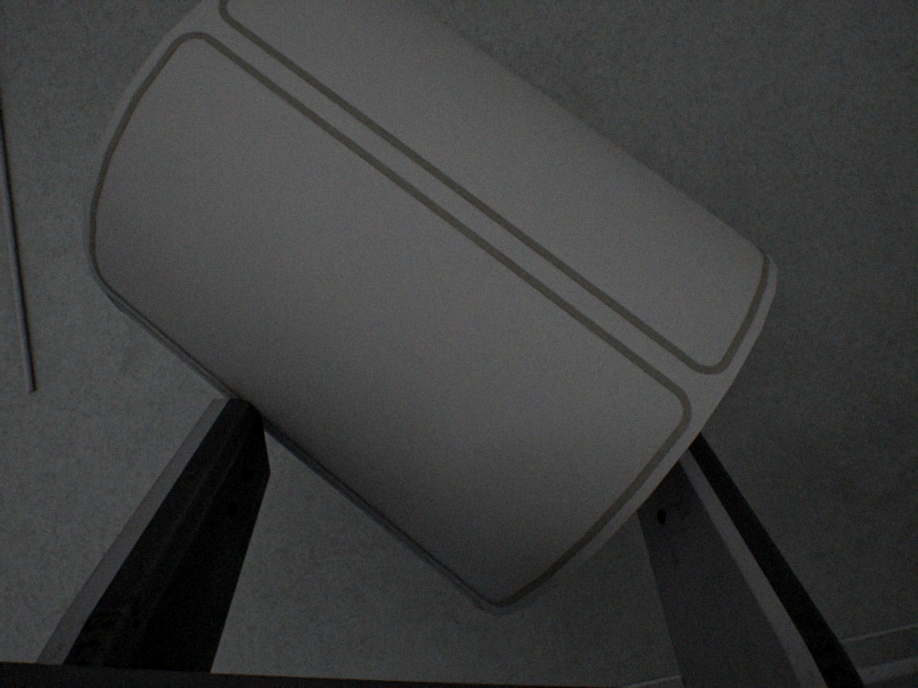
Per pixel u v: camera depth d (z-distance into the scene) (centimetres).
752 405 23.3
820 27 24.4
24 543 24.1
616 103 24.5
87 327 24.6
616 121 24.4
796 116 24.1
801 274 23.6
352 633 23.3
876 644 22.5
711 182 24.1
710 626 8.6
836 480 23.0
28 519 24.1
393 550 23.5
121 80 25.4
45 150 25.3
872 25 24.3
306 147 9.1
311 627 23.4
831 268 23.6
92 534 24.0
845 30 24.3
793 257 23.7
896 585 22.6
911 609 22.5
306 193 9.1
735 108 24.2
